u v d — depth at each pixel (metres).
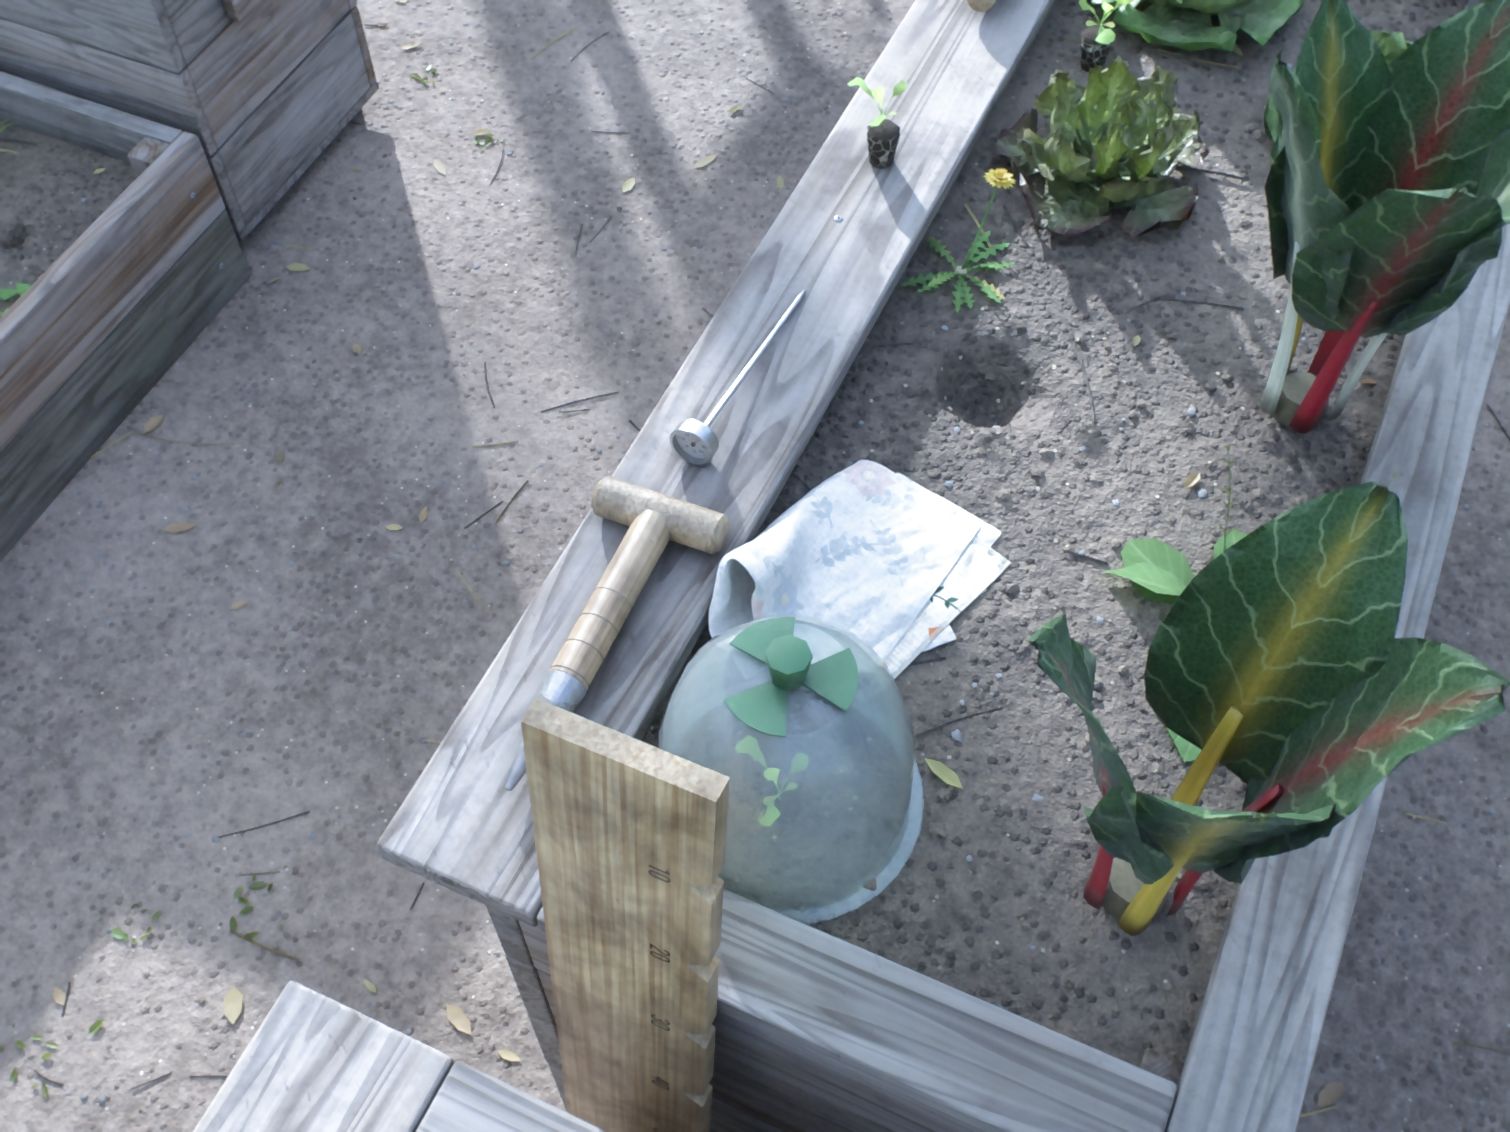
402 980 1.811
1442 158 1.220
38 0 2.196
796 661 1.029
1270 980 1.058
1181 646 1.004
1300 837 0.884
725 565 1.224
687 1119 1.180
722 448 1.323
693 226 2.502
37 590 2.125
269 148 2.434
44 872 1.894
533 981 1.270
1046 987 1.109
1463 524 2.152
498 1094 1.023
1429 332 1.385
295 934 1.844
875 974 1.065
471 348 2.361
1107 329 1.459
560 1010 1.138
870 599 1.284
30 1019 1.792
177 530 2.175
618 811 0.895
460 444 2.257
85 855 1.905
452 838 1.126
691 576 1.250
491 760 1.161
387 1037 1.045
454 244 2.488
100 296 2.154
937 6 1.654
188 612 2.101
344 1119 1.016
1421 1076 1.732
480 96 2.687
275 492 2.213
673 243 2.481
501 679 1.199
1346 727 0.919
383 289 2.433
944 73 1.592
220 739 1.992
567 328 2.381
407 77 2.718
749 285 1.429
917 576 1.299
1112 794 0.881
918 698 1.243
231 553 2.154
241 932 1.847
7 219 2.171
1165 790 1.199
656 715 1.235
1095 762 1.001
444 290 2.430
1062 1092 1.018
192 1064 1.761
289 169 2.499
